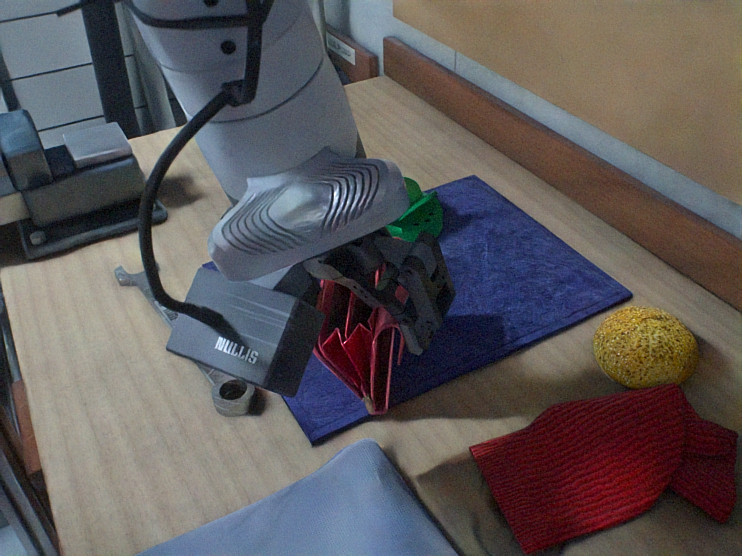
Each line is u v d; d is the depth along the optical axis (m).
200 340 0.355
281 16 0.277
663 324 0.507
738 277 0.556
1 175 0.609
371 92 0.924
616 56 0.598
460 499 0.440
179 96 0.301
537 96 0.728
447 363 0.526
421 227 0.641
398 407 0.500
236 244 0.299
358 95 0.918
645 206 0.619
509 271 0.611
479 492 0.444
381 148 0.803
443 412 0.496
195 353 0.353
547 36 0.665
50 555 0.952
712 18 0.508
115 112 1.677
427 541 0.404
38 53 1.678
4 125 0.644
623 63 0.594
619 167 0.658
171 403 0.509
